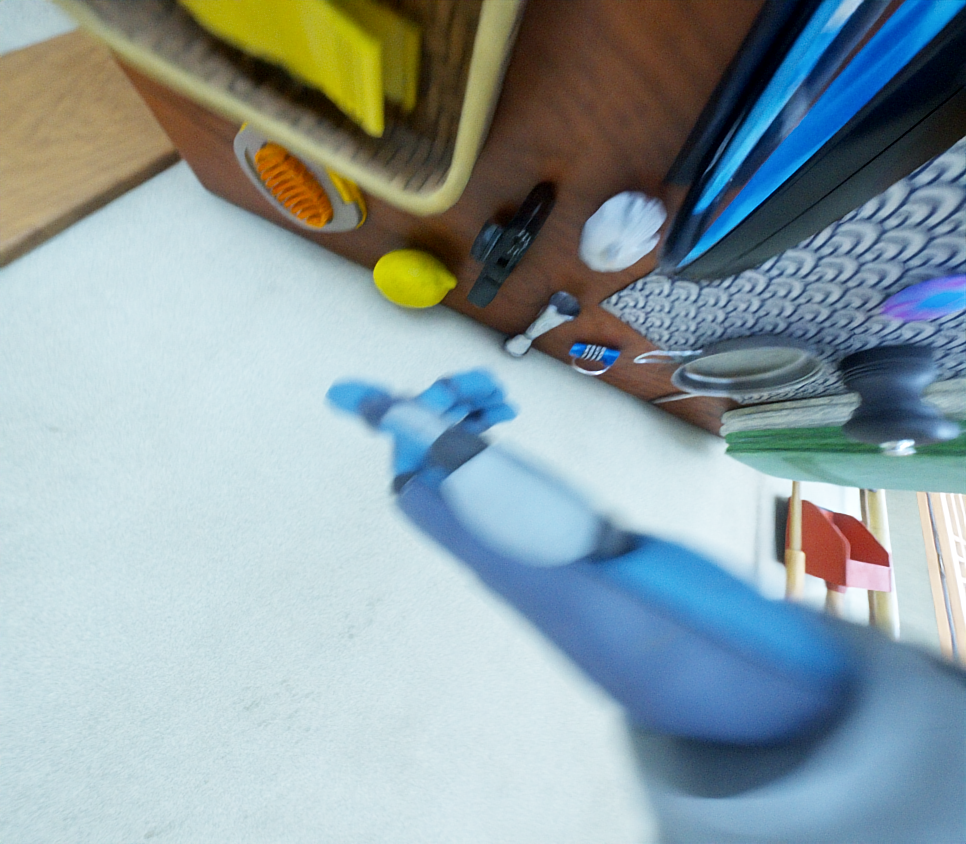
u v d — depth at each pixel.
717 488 0.516
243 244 0.290
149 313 0.250
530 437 0.380
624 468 0.435
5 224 0.218
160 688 0.209
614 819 0.320
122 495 0.221
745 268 0.086
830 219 0.062
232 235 0.288
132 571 0.215
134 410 0.233
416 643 0.279
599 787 0.321
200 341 0.260
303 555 0.258
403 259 0.253
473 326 0.380
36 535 0.200
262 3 0.119
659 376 0.386
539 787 0.296
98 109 0.256
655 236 0.185
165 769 0.202
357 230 0.278
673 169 0.153
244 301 0.280
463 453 0.055
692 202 0.137
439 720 0.273
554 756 0.308
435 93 0.154
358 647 0.260
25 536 0.199
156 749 0.202
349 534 0.275
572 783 0.310
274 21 0.124
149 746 0.201
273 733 0.227
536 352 0.414
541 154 0.172
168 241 0.266
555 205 0.200
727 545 0.494
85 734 0.192
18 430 0.207
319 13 0.115
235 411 0.260
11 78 0.236
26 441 0.207
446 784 0.265
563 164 0.174
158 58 0.138
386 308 0.337
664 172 0.164
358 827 0.235
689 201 0.138
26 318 0.220
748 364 0.306
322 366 0.296
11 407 0.208
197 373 0.254
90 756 0.191
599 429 0.431
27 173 0.228
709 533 0.482
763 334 0.260
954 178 0.133
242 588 0.237
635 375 0.402
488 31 0.099
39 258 0.230
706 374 0.347
